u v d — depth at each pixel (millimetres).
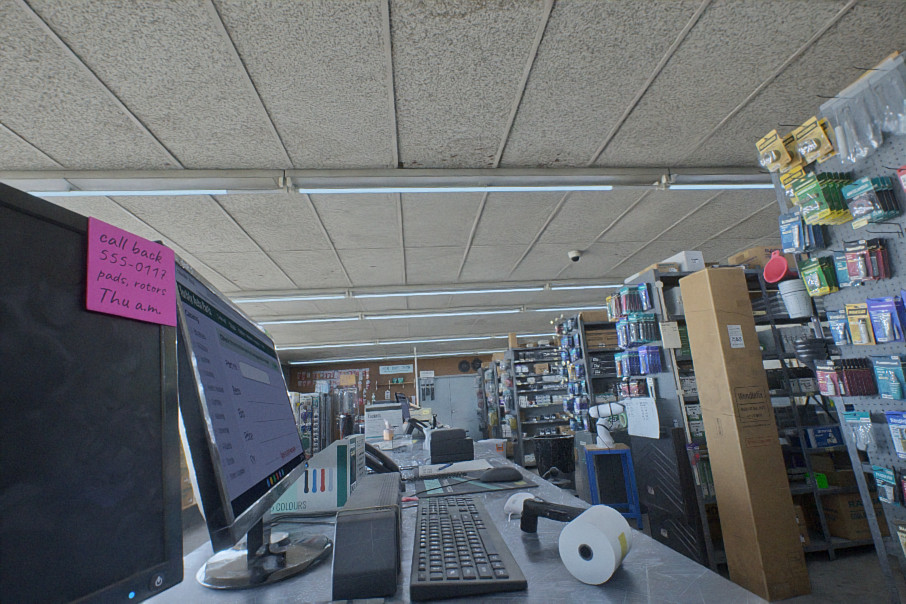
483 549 560
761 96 2087
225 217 2924
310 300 5187
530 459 7258
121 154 2172
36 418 252
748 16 1627
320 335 7497
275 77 1751
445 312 6130
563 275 4909
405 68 1757
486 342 9901
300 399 8589
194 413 398
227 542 379
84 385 284
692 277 2898
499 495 936
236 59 1648
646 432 3046
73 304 290
